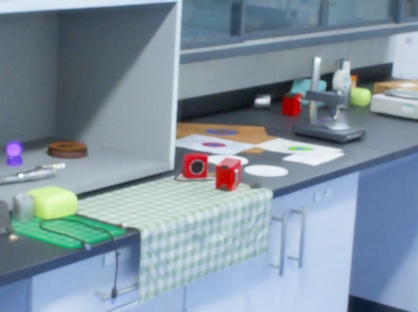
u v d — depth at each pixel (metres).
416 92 3.920
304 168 3.044
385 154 3.271
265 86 3.993
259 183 2.823
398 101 3.823
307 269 3.110
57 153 2.874
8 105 2.969
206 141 3.294
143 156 2.948
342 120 3.744
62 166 2.767
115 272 2.333
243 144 3.280
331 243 3.195
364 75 4.566
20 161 2.779
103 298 2.350
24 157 2.866
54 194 2.452
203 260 2.608
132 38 2.915
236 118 3.679
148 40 2.885
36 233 2.338
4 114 2.963
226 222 2.652
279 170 3.002
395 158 3.324
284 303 3.042
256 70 3.961
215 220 2.613
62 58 3.071
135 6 2.893
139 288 2.428
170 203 2.625
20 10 2.384
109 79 2.982
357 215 4.213
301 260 2.987
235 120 3.645
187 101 3.639
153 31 2.871
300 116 3.773
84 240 2.275
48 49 3.051
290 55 4.123
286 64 4.112
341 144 3.372
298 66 4.181
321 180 2.992
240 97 3.879
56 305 2.297
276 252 2.960
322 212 3.121
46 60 3.053
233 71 3.849
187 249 2.545
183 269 2.550
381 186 4.135
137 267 2.492
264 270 2.928
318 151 3.246
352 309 4.290
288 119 3.710
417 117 3.790
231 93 3.831
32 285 2.232
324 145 3.345
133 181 2.809
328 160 3.150
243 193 2.737
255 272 2.894
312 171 3.015
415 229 4.079
